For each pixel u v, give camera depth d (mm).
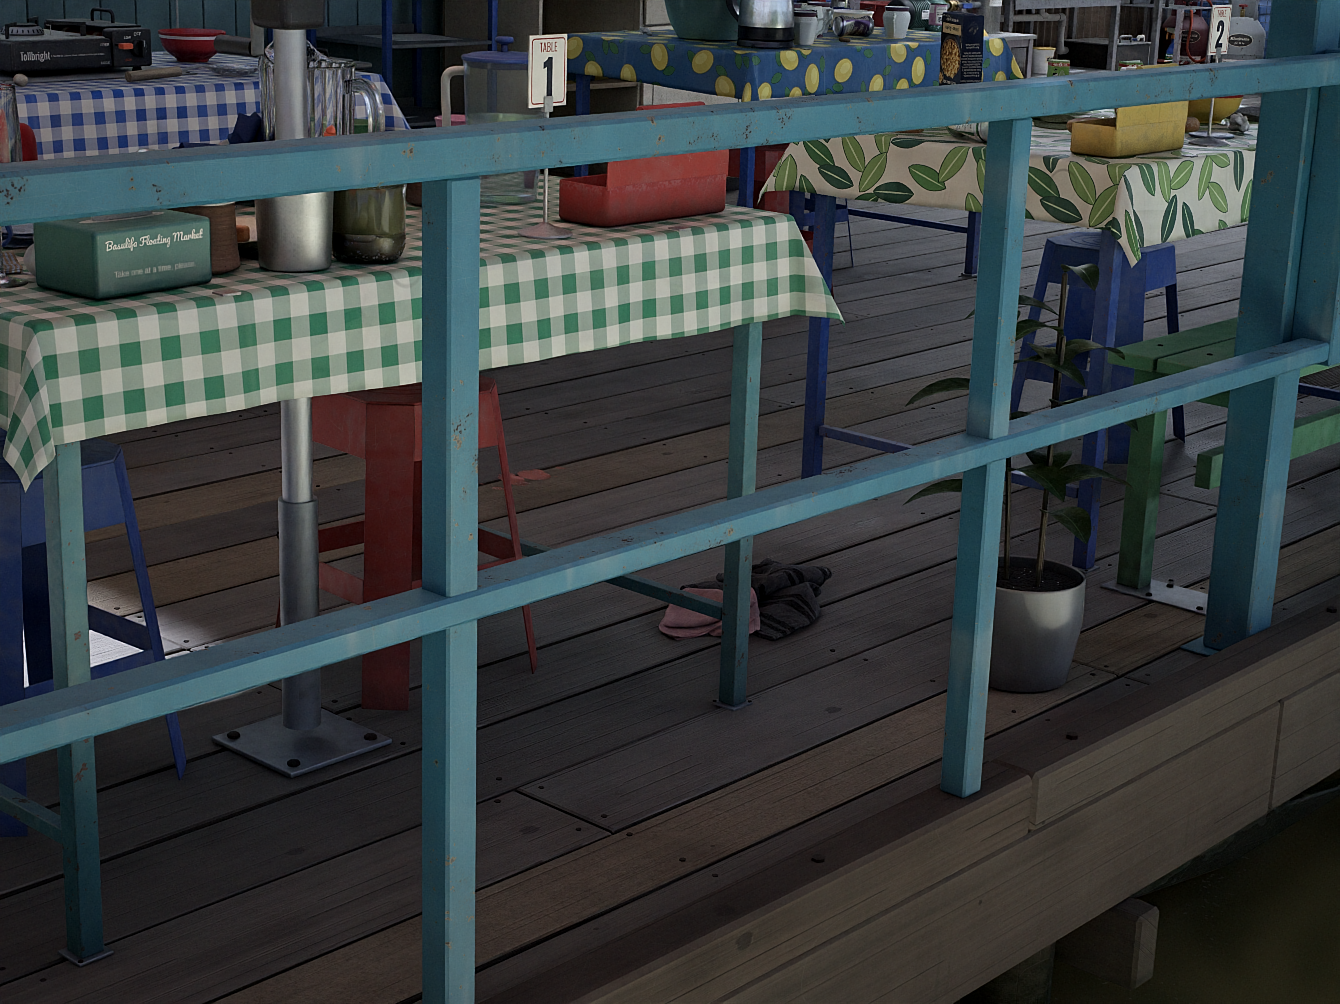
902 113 2391
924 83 6376
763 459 4622
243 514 4110
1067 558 4009
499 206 3034
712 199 3018
